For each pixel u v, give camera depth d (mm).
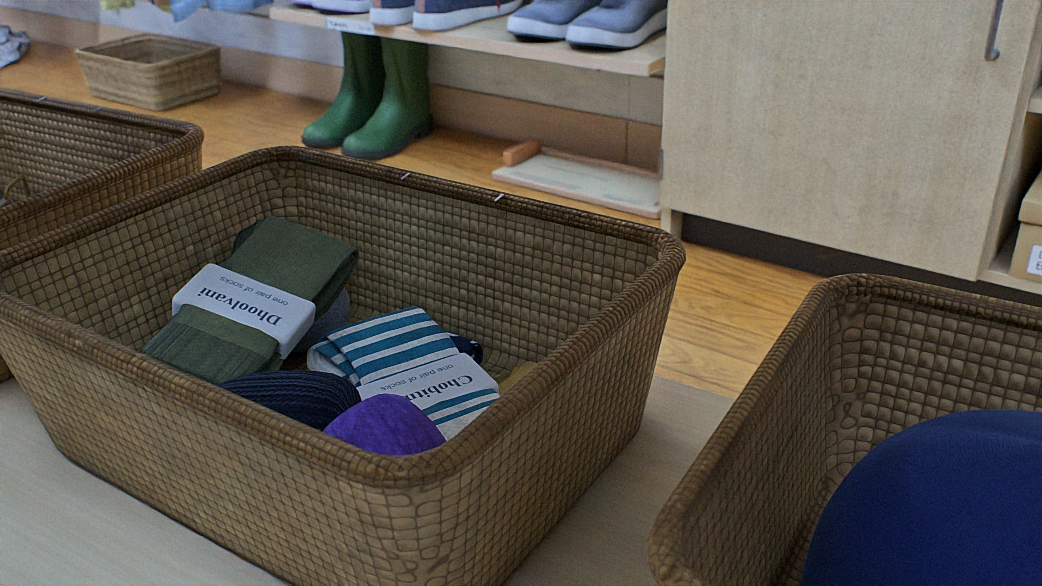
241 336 574
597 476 547
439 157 2046
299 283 626
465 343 639
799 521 496
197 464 464
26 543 519
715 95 1420
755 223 1469
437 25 1740
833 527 400
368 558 413
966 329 484
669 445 583
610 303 484
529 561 498
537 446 447
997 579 333
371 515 390
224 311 588
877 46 1249
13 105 884
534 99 2048
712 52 1394
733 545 399
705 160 1476
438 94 2202
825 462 528
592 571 491
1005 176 1236
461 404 545
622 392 529
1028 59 1163
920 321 495
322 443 385
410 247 675
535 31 1622
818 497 520
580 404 477
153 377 436
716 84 1412
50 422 560
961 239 1287
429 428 451
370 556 411
